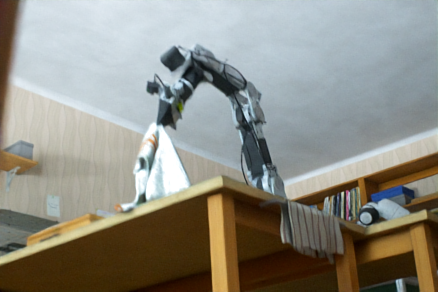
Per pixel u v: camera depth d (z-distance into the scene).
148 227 1.833
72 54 4.504
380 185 6.180
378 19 4.349
